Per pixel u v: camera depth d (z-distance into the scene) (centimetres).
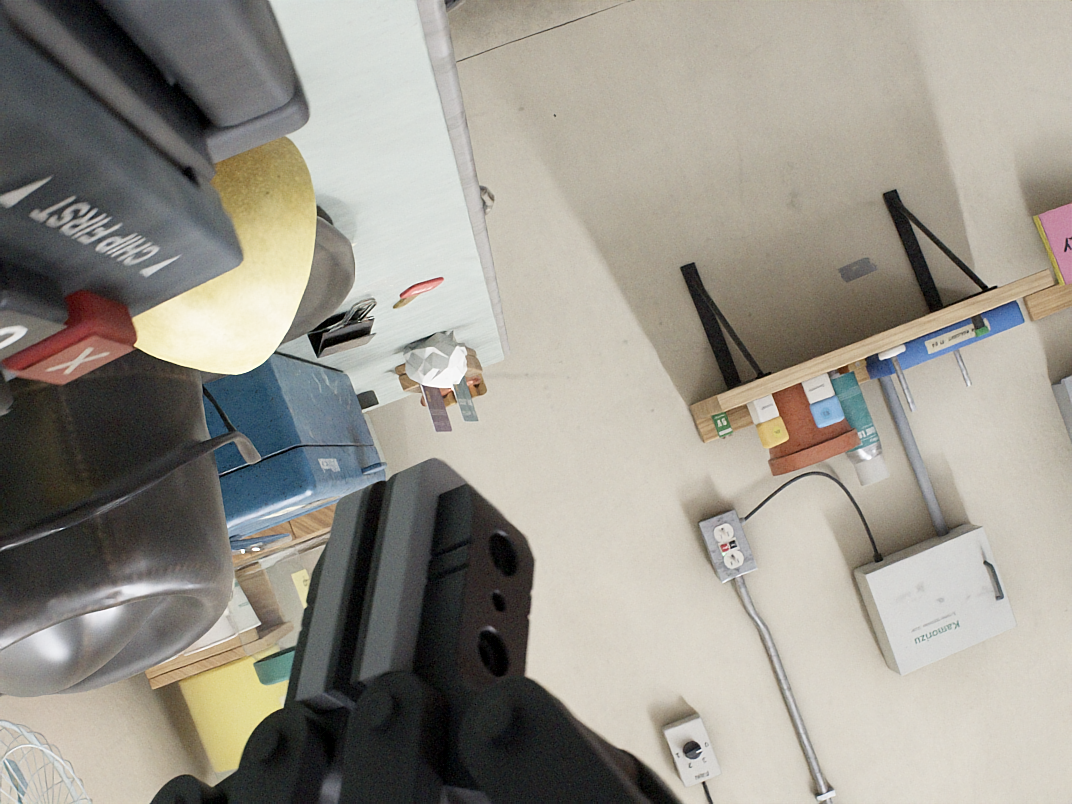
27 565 39.5
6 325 11.3
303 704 16.3
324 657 16.4
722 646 228.1
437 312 82.9
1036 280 196.1
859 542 228.7
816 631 228.2
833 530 228.8
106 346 13.9
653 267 230.2
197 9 12.0
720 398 195.4
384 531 17.3
